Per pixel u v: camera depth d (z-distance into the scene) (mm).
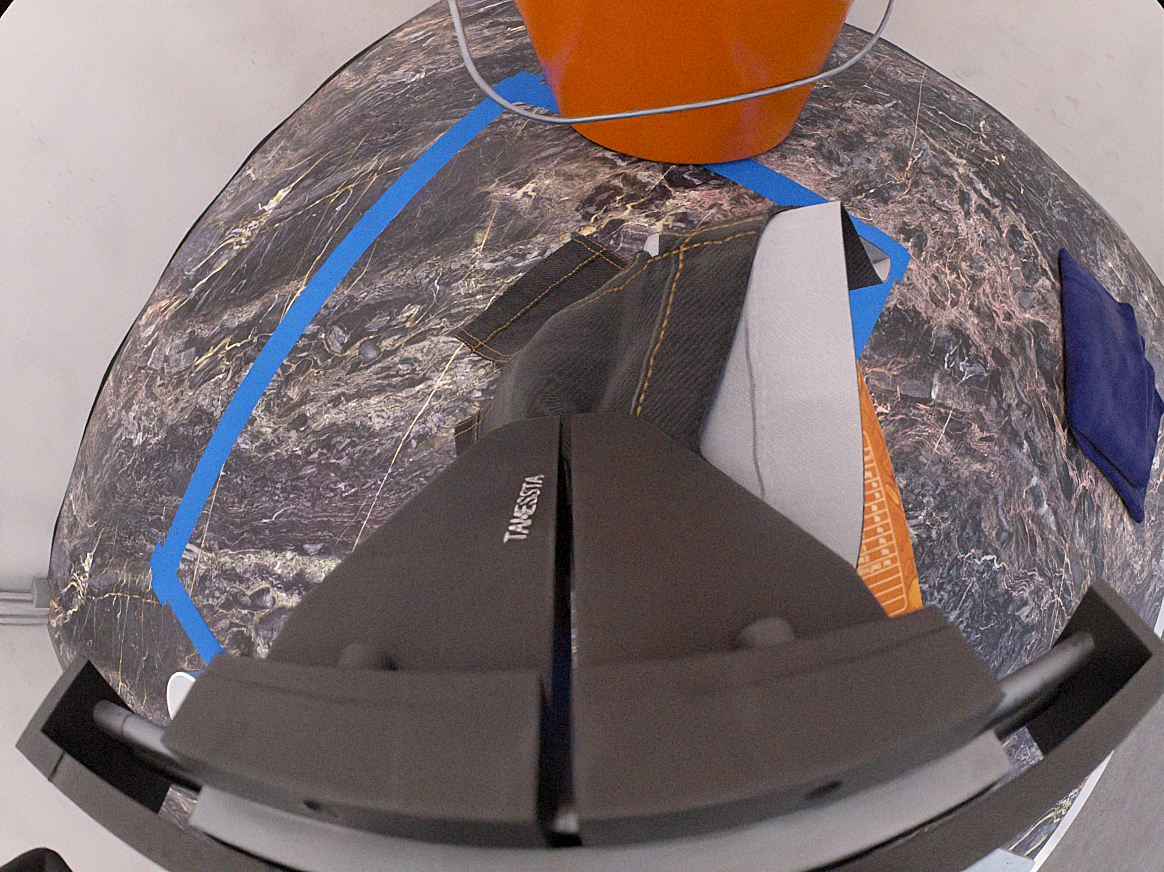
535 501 68
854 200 242
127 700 234
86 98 131
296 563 237
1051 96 180
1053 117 196
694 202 253
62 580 273
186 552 250
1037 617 176
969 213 232
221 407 268
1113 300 194
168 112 219
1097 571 170
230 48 226
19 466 219
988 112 250
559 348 115
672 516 62
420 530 63
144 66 162
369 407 250
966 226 230
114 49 122
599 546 57
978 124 248
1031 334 209
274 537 242
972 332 216
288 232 294
